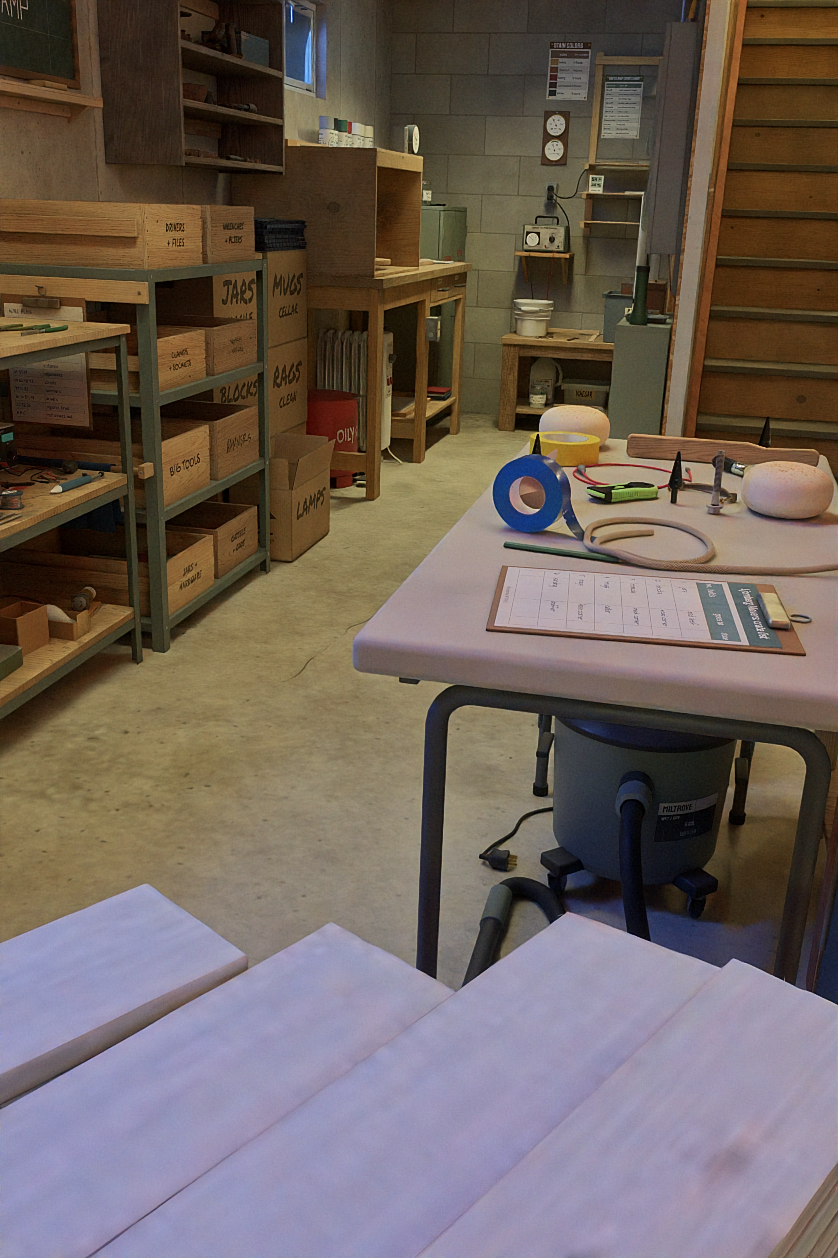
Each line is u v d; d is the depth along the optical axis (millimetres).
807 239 5102
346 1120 817
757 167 5242
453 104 6433
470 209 6591
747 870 2190
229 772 2494
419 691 2945
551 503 1544
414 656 1165
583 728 1945
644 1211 677
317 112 5404
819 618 1276
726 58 3841
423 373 5401
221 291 3726
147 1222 730
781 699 1089
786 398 4681
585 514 1679
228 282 3775
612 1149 721
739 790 2328
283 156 4364
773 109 5581
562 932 1038
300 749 2610
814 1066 798
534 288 6647
